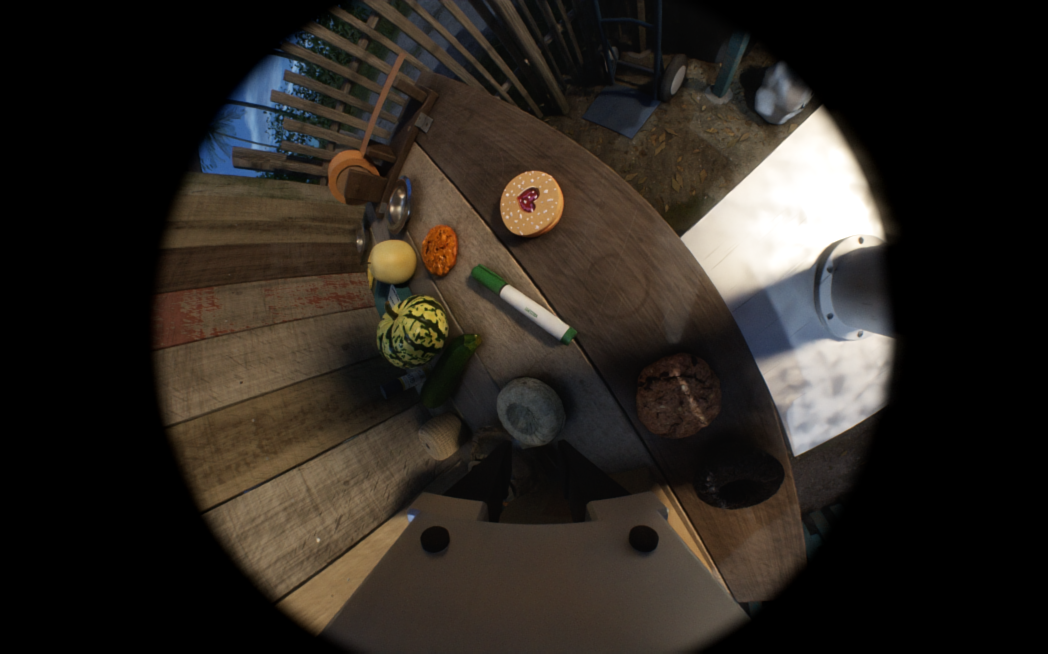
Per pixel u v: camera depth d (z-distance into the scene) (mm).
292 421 213
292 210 371
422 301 241
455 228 247
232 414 138
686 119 488
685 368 126
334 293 395
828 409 92
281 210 341
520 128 164
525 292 211
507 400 200
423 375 349
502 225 207
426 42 290
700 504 138
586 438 208
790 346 123
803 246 97
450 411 358
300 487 168
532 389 187
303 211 402
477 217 223
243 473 115
